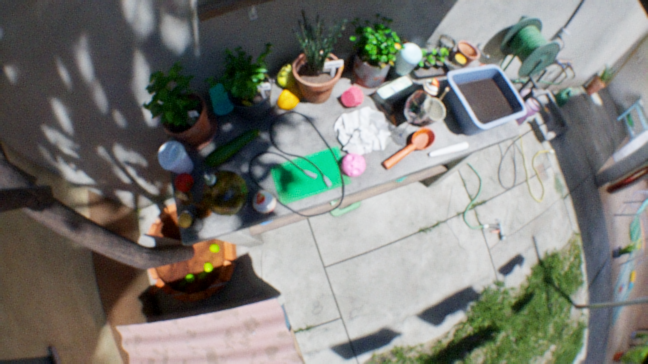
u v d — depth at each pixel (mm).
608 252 1525
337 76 779
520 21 841
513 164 1783
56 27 325
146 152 1097
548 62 952
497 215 1666
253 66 692
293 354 777
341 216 1661
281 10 683
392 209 1676
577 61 1435
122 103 756
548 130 1853
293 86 932
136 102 789
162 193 1570
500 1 768
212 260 1504
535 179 1751
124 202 1463
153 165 1226
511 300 1482
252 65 692
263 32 746
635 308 1149
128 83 691
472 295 1510
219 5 432
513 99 842
